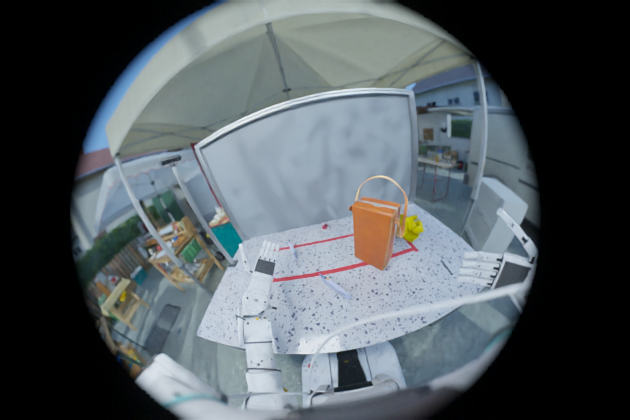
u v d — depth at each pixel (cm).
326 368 42.2
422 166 378.2
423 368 35.6
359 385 18.6
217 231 134.6
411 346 53.3
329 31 57.0
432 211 166.4
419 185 255.2
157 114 59.7
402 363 46.1
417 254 48.4
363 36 50.9
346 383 22.4
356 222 47.9
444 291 30.0
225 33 16.9
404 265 46.8
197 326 99.2
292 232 93.4
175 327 94.1
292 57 121.7
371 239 45.5
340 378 26.1
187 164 262.9
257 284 35.6
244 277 65.7
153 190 250.6
